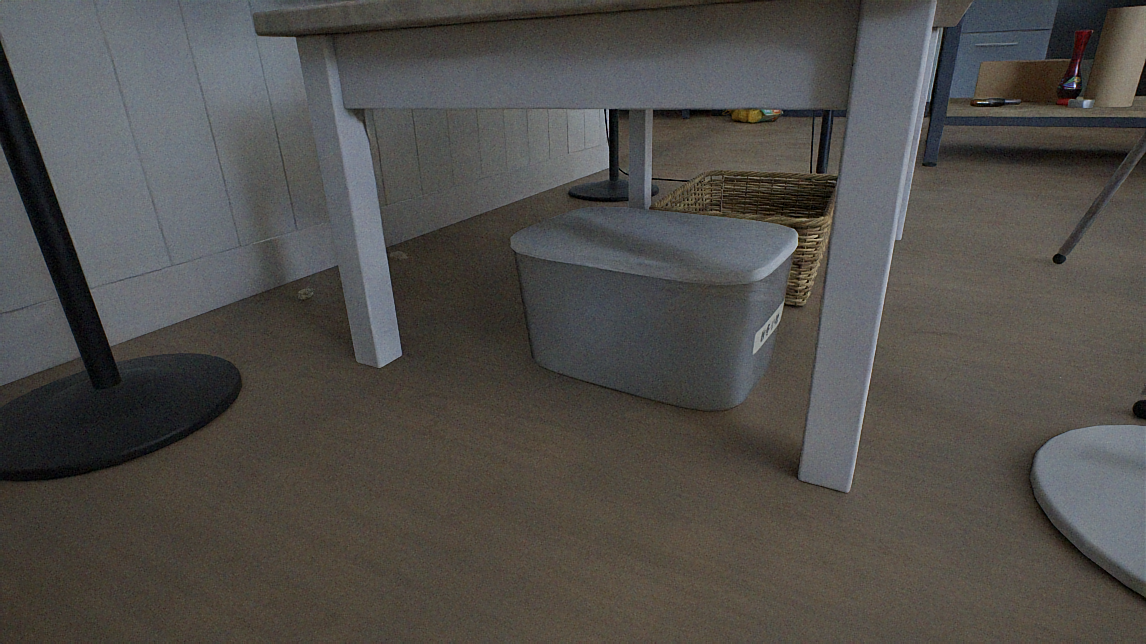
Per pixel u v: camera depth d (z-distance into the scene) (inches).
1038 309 32.22
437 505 19.45
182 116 33.35
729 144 97.30
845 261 16.82
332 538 18.24
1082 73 124.41
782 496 19.28
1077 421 22.54
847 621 14.96
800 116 136.39
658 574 16.53
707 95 17.45
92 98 29.64
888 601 15.46
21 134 21.09
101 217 30.77
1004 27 114.31
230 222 36.67
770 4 15.89
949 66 68.33
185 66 33.08
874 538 17.48
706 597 15.77
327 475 21.10
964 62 119.01
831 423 18.67
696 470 20.64
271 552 17.79
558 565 16.95
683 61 17.44
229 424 24.41
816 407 18.73
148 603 16.22
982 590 15.67
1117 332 29.34
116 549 18.13
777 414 23.69
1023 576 16.04
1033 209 51.92
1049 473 19.04
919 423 22.78
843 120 125.61
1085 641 14.23
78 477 21.49
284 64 38.08
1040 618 14.85
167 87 32.47
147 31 31.24
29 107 27.62
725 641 14.56
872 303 16.87
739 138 103.98
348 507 19.51
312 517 19.13
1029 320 30.97
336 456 22.12
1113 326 29.98
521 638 14.83
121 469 21.84
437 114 50.67
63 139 28.90
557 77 19.48
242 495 20.25
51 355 29.72
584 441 22.45
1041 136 93.32
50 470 21.24
